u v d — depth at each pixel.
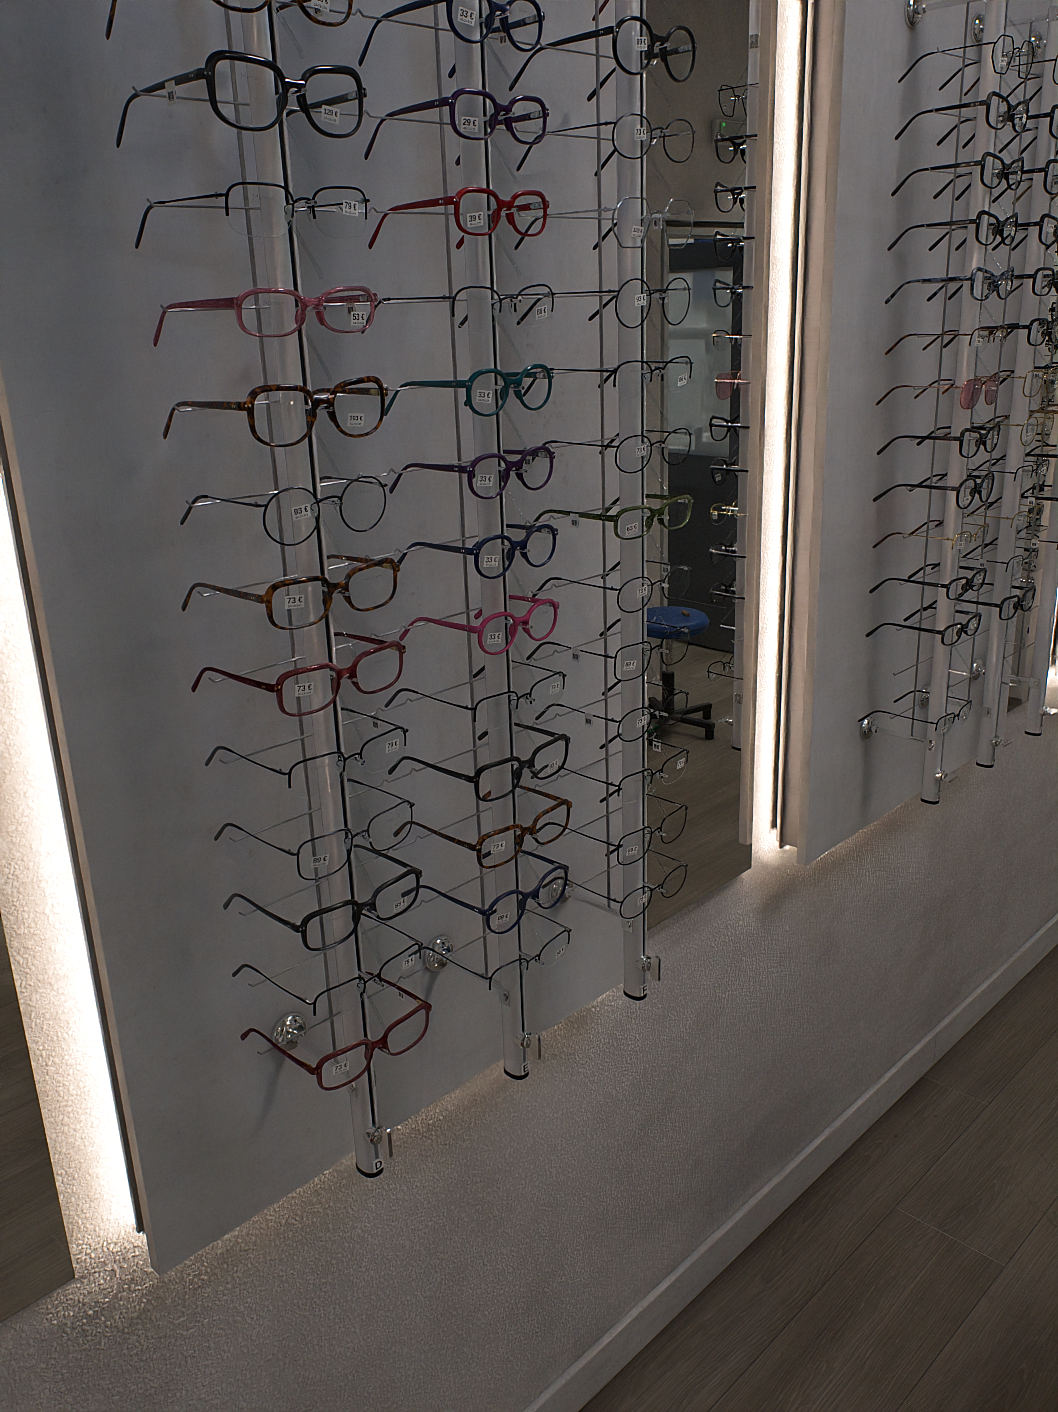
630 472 1.246
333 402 0.953
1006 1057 2.909
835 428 1.820
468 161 1.046
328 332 1.132
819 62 1.680
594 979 1.666
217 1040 1.213
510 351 1.305
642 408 1.267
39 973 1.153
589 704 1.388
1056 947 3.380
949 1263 2.305
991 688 2.133
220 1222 1.266
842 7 1.619
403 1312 1.658
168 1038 1.169
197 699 1.113
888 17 1.693
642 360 1.251
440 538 1.289
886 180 1.778
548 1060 1.779
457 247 1.172
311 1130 1.334
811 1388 2.054
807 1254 2.338
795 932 2.261
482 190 1.017
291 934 1.254
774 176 1.726
